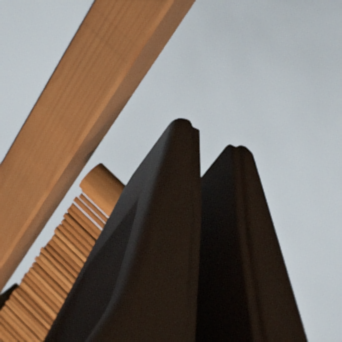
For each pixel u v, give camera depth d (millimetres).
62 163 1138
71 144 1117
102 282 81
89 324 78
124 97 1116
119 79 1041
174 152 82
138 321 64
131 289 66
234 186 85
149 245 71
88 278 86
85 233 1201
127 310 64
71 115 1099
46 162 1152
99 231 1186
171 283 69
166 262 70
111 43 1025
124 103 1140
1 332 1404
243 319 73
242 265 77
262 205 84
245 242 79
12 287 1845
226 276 79
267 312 73
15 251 1283
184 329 66
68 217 1206
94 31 1031
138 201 81
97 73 1052
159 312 66
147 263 69
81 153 1156
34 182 1177
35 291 1308
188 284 70
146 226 73
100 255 86
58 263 1253
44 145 1142
